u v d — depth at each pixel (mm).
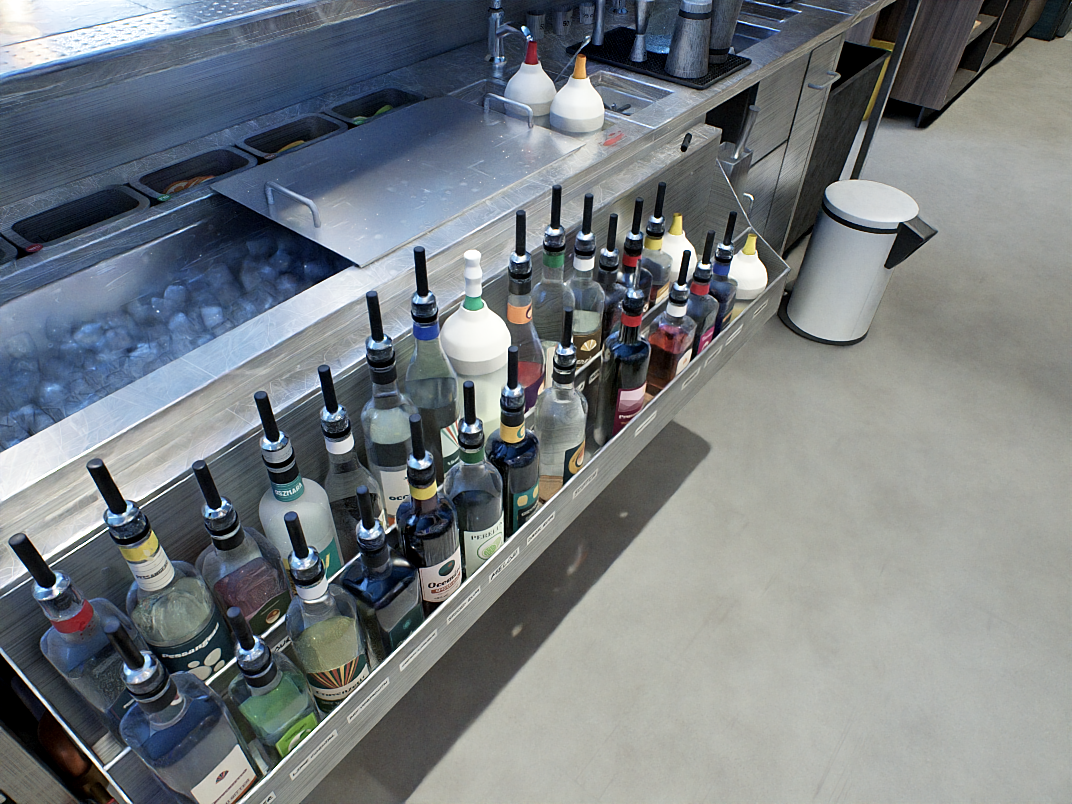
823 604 1642
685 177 1372
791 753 1401
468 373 941
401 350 932
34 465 683
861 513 1836
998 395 2179
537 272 1107
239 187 1076
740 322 1370
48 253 945
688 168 1365
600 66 1513
